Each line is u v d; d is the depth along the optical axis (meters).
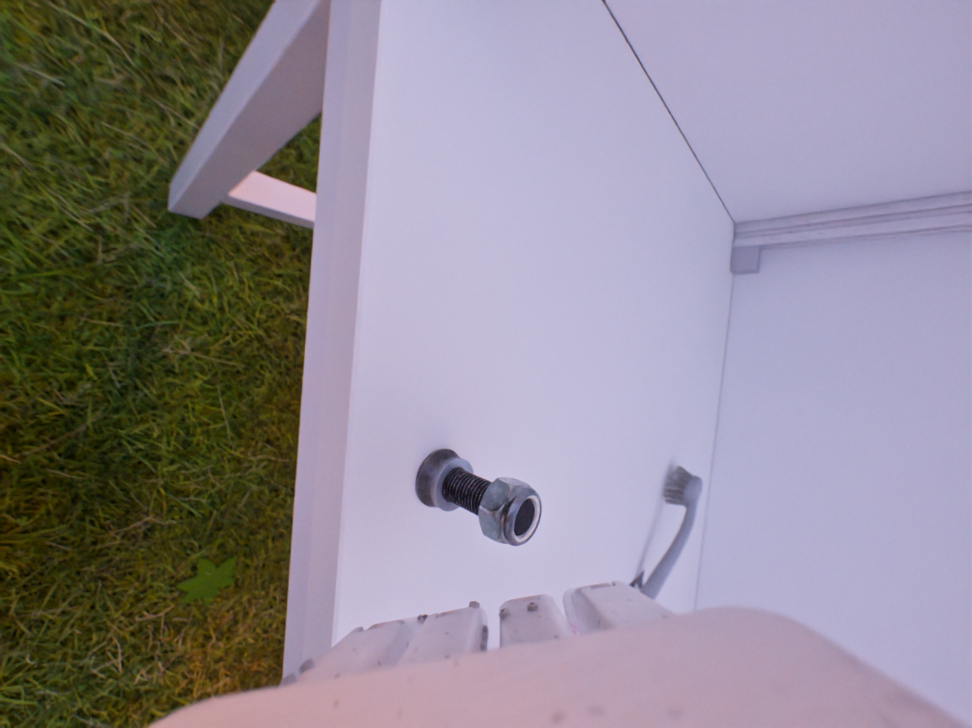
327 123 0.199
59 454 0.601
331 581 0.156
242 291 0.767
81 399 0.603
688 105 0.356
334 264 0.164
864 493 0.541
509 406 0.224
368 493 0.159
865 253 0.549
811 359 0.587
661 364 0.420
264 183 0.583
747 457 0.640
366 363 0.153
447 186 0.175
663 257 0.393
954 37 0.261
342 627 0.156
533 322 0.234
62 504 0.608
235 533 0.797
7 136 0.529
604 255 0.296
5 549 0.568
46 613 0.606
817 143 0.395
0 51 0.520
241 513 0.803
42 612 0.595
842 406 0.561
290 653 0.209
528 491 0.149
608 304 0.309
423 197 0.165
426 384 0.176
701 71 0.314
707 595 0.674
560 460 0.275
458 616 0.090
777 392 0.615
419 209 0.164
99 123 0.599
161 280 0.673
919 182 0.450
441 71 0.166
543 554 0.270
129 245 0.625
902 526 0.515
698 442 0.585
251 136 0.375
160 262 0.663
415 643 0.076
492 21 0.185
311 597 0.169
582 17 0.243
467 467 0.183
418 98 0.159
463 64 0.175
